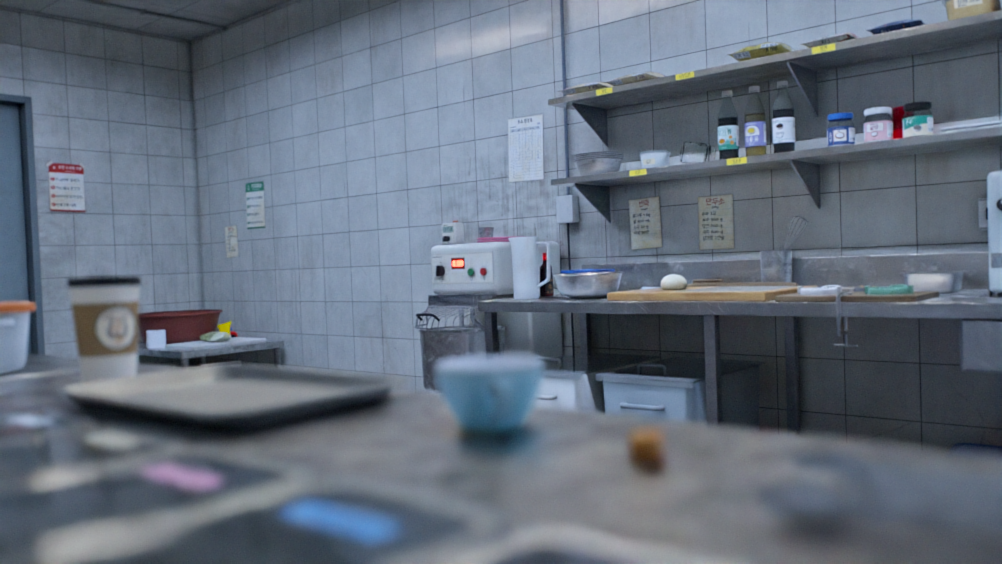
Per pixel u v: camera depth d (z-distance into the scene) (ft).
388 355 15.235
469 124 13.660
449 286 11.881
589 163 11.172
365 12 15.214
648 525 1.514
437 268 11.884
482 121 13.471
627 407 9.190
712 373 8.548
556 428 2.415
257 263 17.873
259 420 2.588
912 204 9.325
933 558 1.303
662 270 11.349
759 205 10.490
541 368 2.421
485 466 1.997
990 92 8.778
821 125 9.941
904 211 9.383
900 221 9.415
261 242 17.738
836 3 9.763
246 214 18.062
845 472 1.628
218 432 2.547
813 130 10.006
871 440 9.732
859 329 9.763
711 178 10.900
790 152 9.233
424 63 14.277
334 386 3.262
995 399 8.879
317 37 16.166
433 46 14.117
